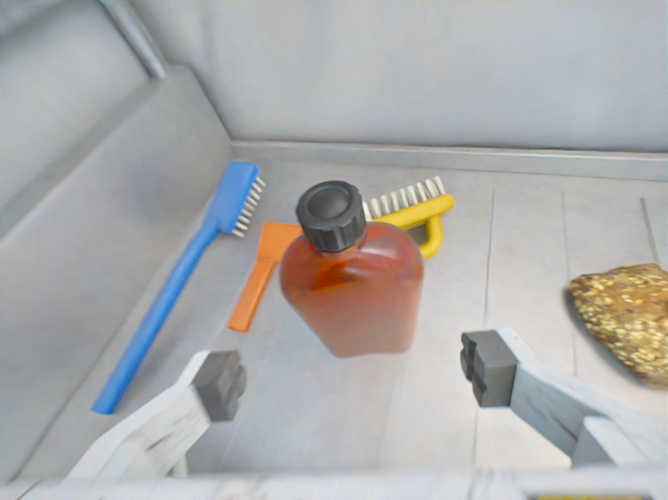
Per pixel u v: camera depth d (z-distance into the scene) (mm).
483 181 386
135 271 394
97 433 312
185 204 452
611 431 57
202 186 478
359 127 431
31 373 306
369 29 320
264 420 284
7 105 297
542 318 280
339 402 279
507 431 240
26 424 309
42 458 312
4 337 281
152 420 78
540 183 364
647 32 254
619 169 334
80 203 321
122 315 388
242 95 451
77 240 324
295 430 274
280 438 273
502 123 359
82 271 334
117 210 359
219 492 51
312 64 374
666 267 279
